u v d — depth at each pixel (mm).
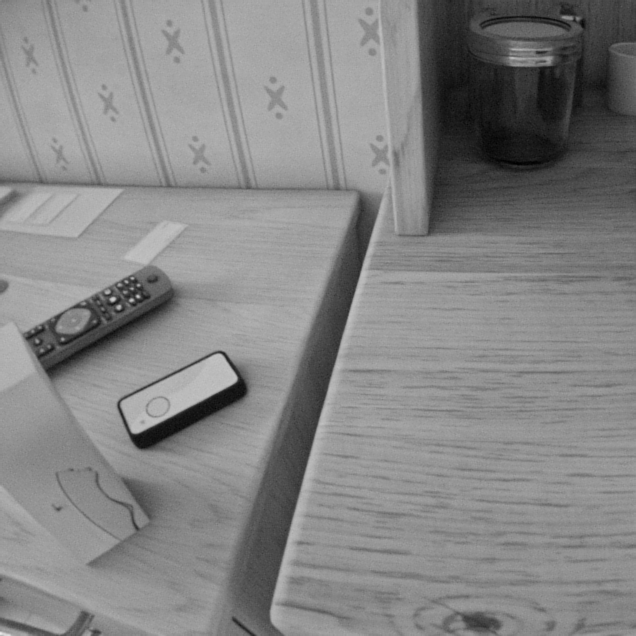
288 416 337
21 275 441
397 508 157
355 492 162
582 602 125
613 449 173
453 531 149
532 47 307
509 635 117
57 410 193
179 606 201
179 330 389
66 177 605
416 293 252
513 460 172
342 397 199
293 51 509
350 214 534
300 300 422
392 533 149
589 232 290
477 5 467
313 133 550
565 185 335
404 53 244
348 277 558
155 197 571
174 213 541
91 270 453
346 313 547
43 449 188
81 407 315
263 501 283
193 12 496
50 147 586
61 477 197
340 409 194
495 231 294
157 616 193
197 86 533
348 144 553
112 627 296
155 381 326
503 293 250
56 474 194
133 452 288
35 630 229
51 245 487
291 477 361
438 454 176
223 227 516
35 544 212
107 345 371
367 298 250
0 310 394
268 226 516
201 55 517
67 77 538
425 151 276
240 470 285
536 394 197
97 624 309
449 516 154
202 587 215
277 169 574
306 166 569
